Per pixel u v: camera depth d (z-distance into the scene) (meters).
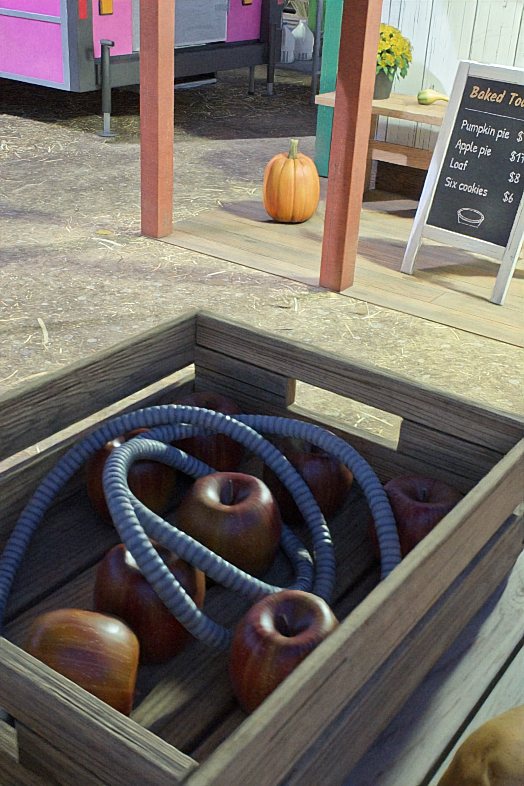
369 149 4.142
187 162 4.741
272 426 0.748
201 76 5.748
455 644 0.669
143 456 0.685
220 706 0.590
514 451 0.657
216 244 3.602
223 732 0.571
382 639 0.525
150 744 0.412
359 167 3.053
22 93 6.146
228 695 0.598
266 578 0.704
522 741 0.495
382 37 3.861
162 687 0.601
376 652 0.523
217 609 0.670
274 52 5.973
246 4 5.781
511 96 3.115
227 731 0.572
